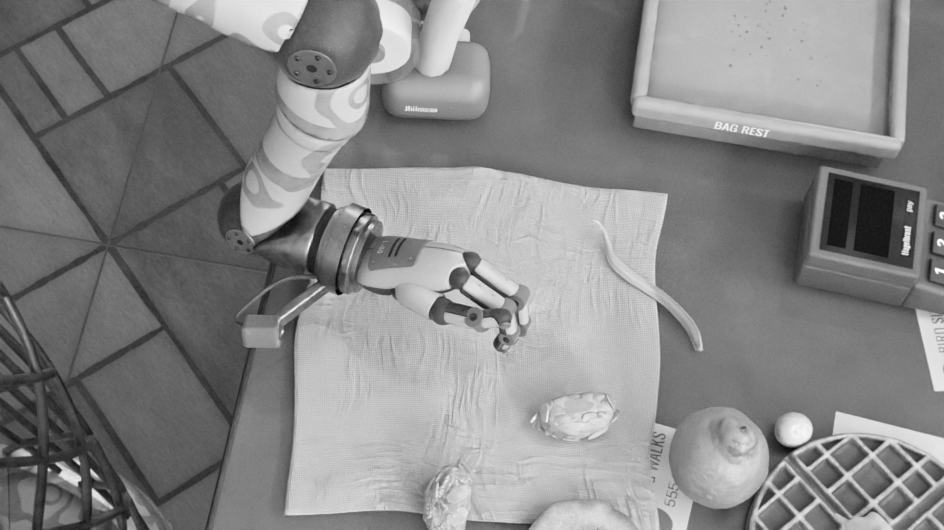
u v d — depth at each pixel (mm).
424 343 1219
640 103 1269
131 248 2272
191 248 2278
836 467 1177
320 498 1157
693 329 1231
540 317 1233
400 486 1165
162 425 2156
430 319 1135
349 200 1270
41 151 2334
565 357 1220
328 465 1170
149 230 2287
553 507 1152
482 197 1278
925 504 1174
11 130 2347
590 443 1190
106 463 1578
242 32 988
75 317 2219
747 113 1270
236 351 2211
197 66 2416
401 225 1263
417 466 1173
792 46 1319
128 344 2206
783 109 1290
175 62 2417
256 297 1157
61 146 2340
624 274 1248
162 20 2450
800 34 1325
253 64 2424
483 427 1191
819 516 1164
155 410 2165
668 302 1241
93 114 2368
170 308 2234
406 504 1160
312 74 1003
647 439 1193
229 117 2379
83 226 2283
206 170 2336
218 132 2367
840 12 1337
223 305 2241
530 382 1210
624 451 1187
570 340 1225
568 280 1250
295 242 1156
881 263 1215
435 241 1259
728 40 1318
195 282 2254
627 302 1244
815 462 1176
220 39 2441
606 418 1169
